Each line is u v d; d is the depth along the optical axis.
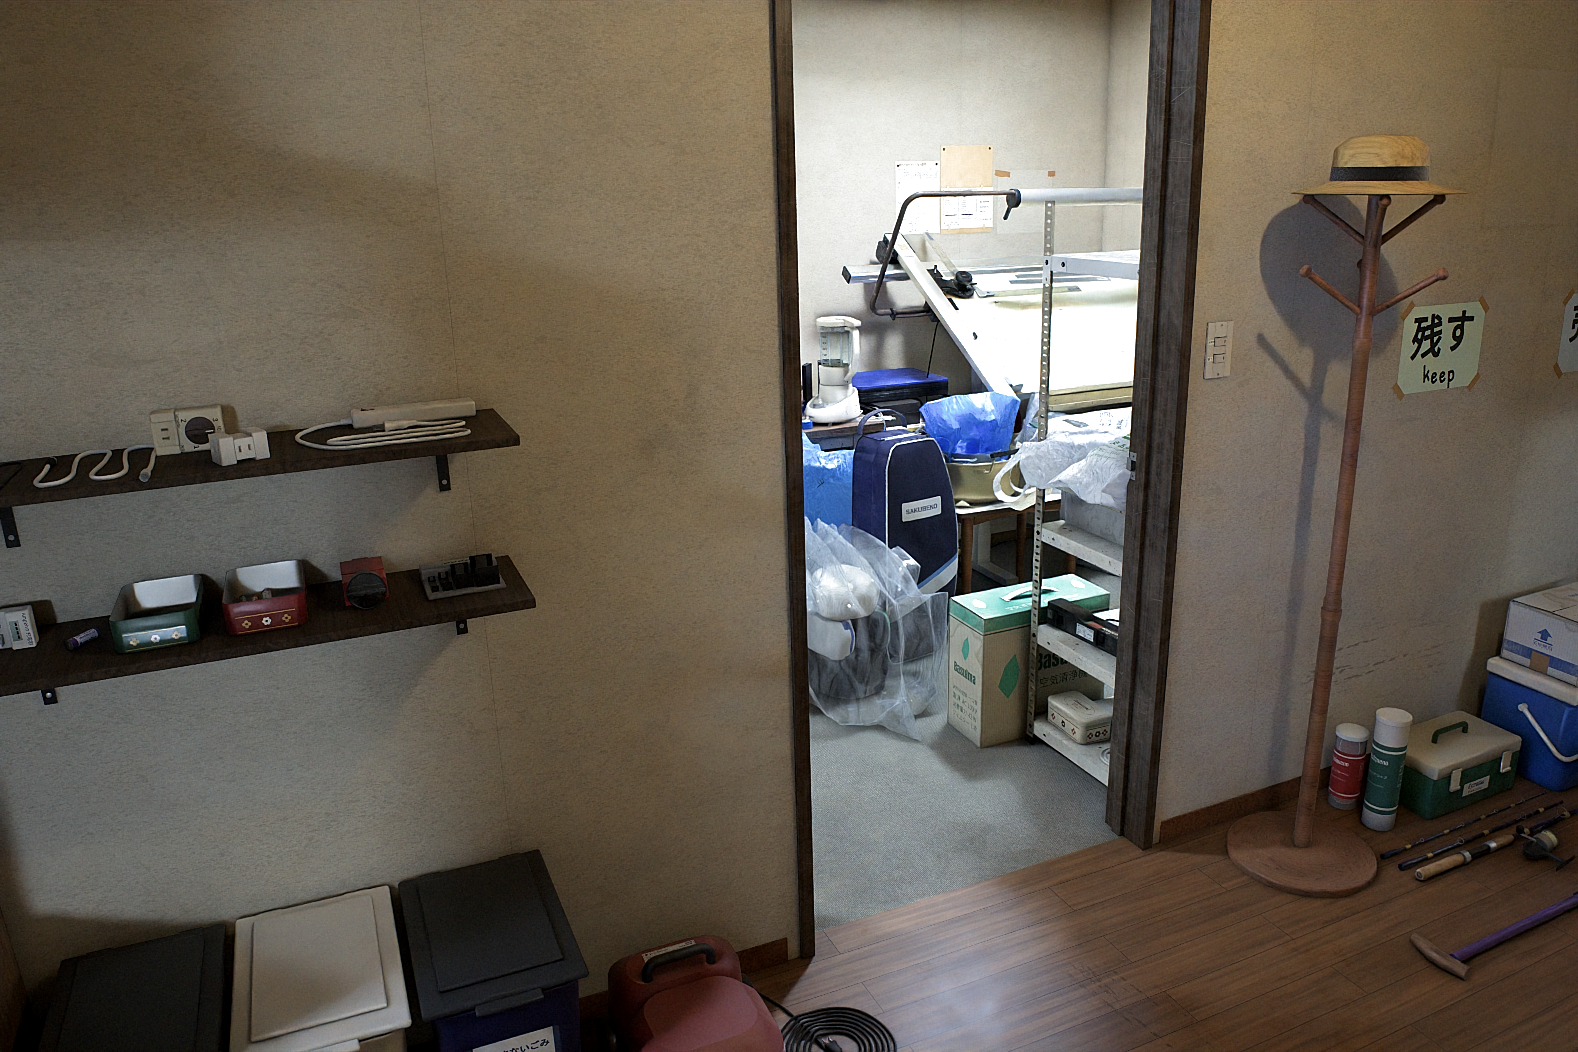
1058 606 3.194
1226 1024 2.181
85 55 1.509
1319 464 2.689
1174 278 2.392
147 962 1.760
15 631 1.567
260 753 1.851
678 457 2.020
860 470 3.796
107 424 1.638
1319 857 2.650
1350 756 2.857
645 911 2.237
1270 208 2.427
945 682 3.729
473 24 1.702
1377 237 2.249
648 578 2.056
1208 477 2.551
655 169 1.872
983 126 4.869
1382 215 2.173
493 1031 1.721
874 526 3.780
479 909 1.890
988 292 4.599
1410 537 2.900
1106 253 2.940
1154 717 2.660
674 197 1.897
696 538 2.075
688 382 1.991
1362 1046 2.104
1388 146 2.164
